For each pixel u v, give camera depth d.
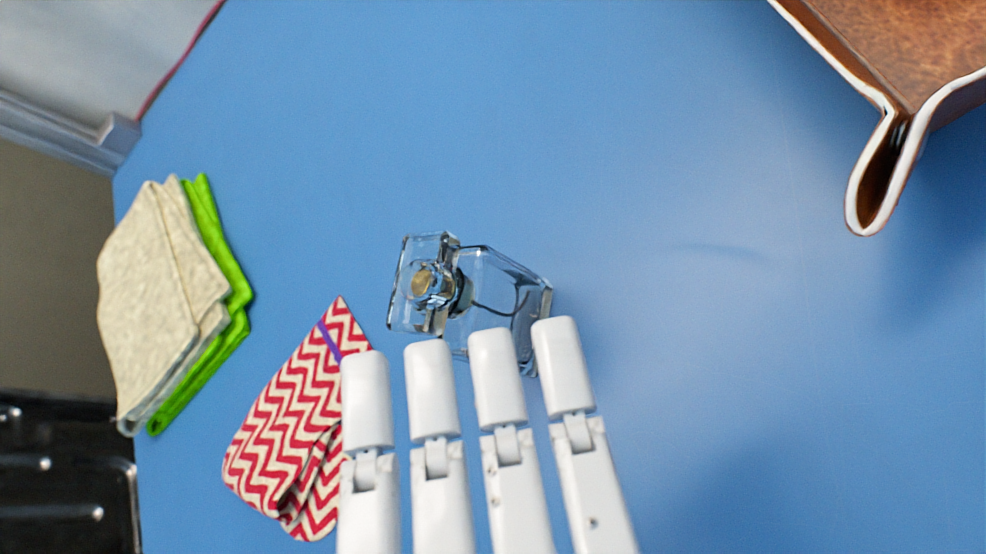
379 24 0.489
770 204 0.252
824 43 0.201
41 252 1.074
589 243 0.300
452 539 0.139
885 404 0.207
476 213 0.355
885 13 0.244
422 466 0.152
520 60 0.373
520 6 0.389
